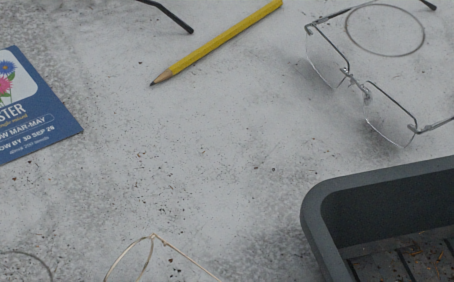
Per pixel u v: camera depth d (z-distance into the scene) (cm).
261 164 76.5
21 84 79.8
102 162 75.5
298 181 75.6
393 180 69.1
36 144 75.9
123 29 85.1
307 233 66.0
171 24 85.9
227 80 82.0
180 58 83.3
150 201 73.4
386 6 89.5
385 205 70.4
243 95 81.1
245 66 83.2
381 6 89.5
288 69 83.4
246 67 83.2
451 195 71.8
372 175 69.0
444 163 70.2
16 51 82.2
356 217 70.2
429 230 73.3
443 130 80.2
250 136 78.2
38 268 68.9
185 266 69.9
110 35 84.5
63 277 68.6
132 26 85.4
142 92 80.5
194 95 80.7
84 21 85.4
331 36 86.4
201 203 73.6
